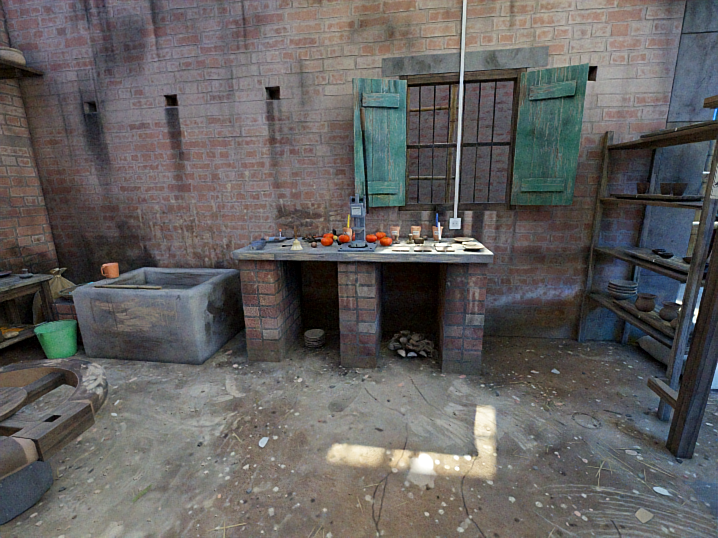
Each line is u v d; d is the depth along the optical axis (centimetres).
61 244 329.5
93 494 141.0
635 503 132.0
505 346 264.7
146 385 221.1
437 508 132.6
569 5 222.5
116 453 163.4
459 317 218.3
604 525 123.8
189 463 157.0
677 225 243.6
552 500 134.6
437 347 265.6
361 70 251.7
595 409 188.4
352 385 217.0
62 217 322.1
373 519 128.8
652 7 215.6
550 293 268.7
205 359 250.5
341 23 246.1
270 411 193.2
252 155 279.4
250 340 246.5
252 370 237.4
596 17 221.6
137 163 297.0
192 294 235.2
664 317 193.4
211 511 133.1
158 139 288.6
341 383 219.6
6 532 124.8
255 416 189.2
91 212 316.0
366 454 160.7
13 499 128.4
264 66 261.3
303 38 252.3
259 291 235.9
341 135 264.8
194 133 282.5
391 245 238.1
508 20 229.8
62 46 282.1
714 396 196.0
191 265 312.6
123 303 242.6
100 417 189.6
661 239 247.4
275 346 244.2
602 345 262.4
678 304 193.0
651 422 176.7
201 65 268.4
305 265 295.3
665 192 197.8
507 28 231.1
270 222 291.0
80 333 278.7
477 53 237.1
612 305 230.5
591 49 226.3
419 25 238.9
